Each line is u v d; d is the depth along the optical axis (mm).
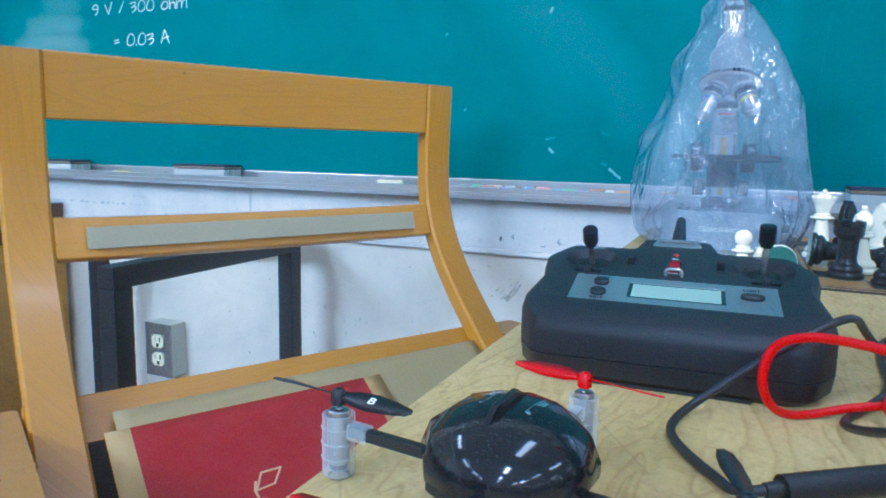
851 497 206
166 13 1367
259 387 731
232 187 1349
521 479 163
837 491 204
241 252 1077
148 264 909
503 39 1090
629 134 1028
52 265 689
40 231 692
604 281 348
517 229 1116
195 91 785
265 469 656
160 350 1441
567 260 384
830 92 914
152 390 693
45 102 689
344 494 209
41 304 668
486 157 1125
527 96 1085
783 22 927
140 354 1530
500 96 1103
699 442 252
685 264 369
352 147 1228
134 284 890
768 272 358
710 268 362
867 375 334
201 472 631
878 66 889
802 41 921
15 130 676
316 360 804
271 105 845
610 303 327
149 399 686
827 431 265
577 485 167
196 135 1373
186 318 1460
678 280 349
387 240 1216
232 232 807
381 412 205
